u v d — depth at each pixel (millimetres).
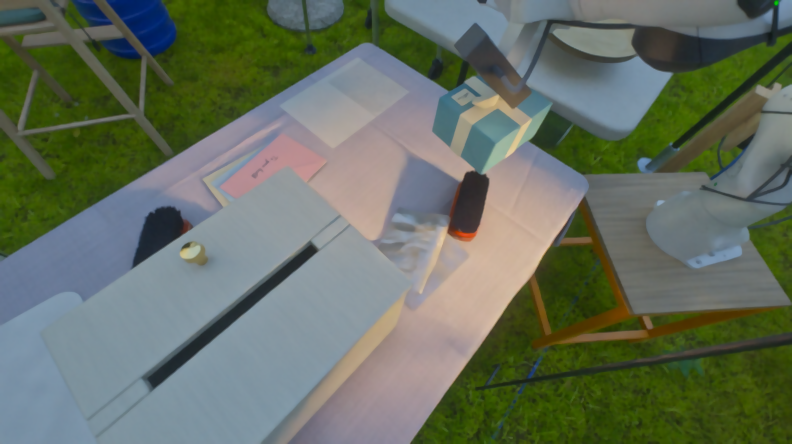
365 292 327
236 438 263
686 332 1265
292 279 329
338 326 310
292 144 654
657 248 818
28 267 511
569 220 727
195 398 275
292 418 317
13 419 415
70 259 521
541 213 617
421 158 664
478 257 565
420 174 644
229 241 345
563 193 642
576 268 1375
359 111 718
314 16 2040
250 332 303
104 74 1212
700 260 798
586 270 1370
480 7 958
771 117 603
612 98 794
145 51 1552
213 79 1794
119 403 270
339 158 652
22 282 500
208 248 340
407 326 501
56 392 431
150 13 1718
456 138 495
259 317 310
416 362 477
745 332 1284
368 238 570
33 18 1068
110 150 1530
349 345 302
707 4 252
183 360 452
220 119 1637
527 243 584
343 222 364
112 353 288
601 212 862
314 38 2016
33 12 1071
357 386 457
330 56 1959
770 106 609
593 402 1121
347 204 601
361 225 582
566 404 1123
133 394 274
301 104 718
